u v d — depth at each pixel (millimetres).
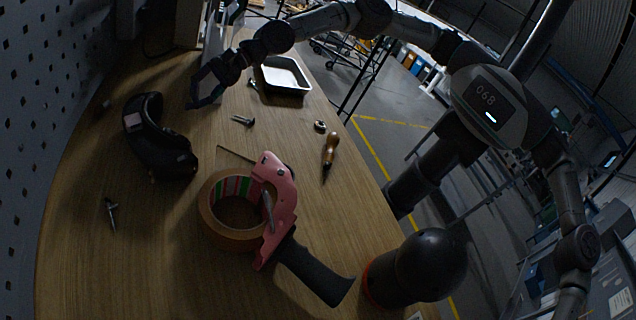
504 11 4871
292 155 408
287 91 537
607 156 2189
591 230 126
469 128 411
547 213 3193
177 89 411
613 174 1341
